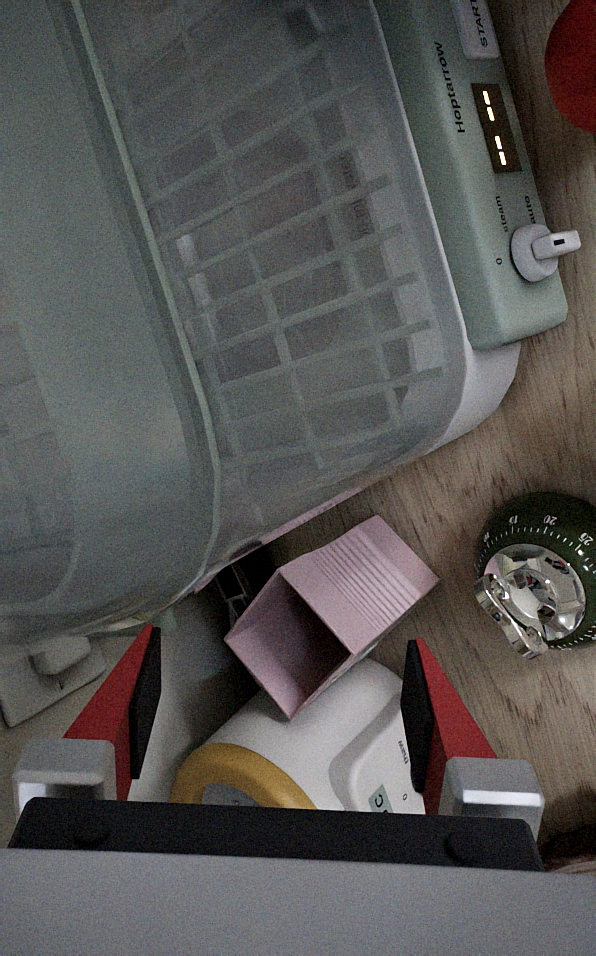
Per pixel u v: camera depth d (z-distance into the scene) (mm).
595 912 63
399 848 135
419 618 494
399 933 60
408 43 326
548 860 454
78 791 149
